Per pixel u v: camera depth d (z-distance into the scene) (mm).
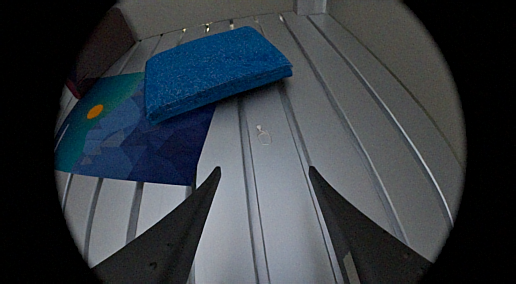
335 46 300
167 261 59
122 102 261
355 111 209
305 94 232
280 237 142
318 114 211
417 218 137
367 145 182
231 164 183
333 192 98
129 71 315
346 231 71
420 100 208
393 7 204
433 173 157
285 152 186
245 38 273
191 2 359
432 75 180
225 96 225
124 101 262
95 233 152
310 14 385
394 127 201
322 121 205
